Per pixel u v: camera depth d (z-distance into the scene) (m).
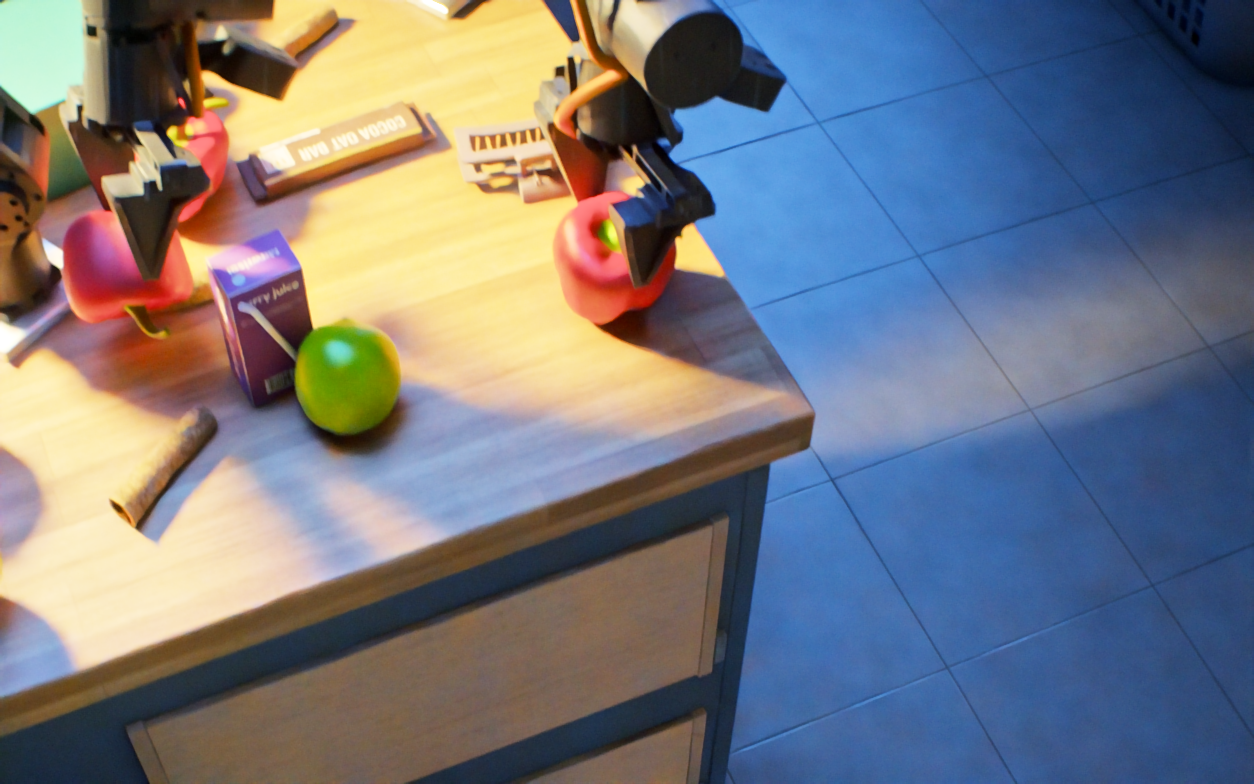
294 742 1.188
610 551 1.161
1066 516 2.180
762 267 2.418
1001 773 1.996
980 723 2.031
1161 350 2.320
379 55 1.321
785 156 2.534
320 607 1.084
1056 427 2.255
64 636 1.053
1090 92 2.599
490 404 1.134
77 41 1.214
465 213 1.226
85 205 1.248
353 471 1.110
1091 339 2.333
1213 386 2.285
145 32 0.994
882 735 2.028
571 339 1.161
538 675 1.242
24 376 1.164
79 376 1.162
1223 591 2.114
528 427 1.123
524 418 1.127
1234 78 2.590
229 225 1.230
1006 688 2.054
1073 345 2.328
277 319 1.087
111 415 1.142
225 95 1.305
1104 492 2.198
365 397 1.082
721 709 1.411
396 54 1.321
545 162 1.223
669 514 1.152
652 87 0.949
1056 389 2.289
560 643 1.218
